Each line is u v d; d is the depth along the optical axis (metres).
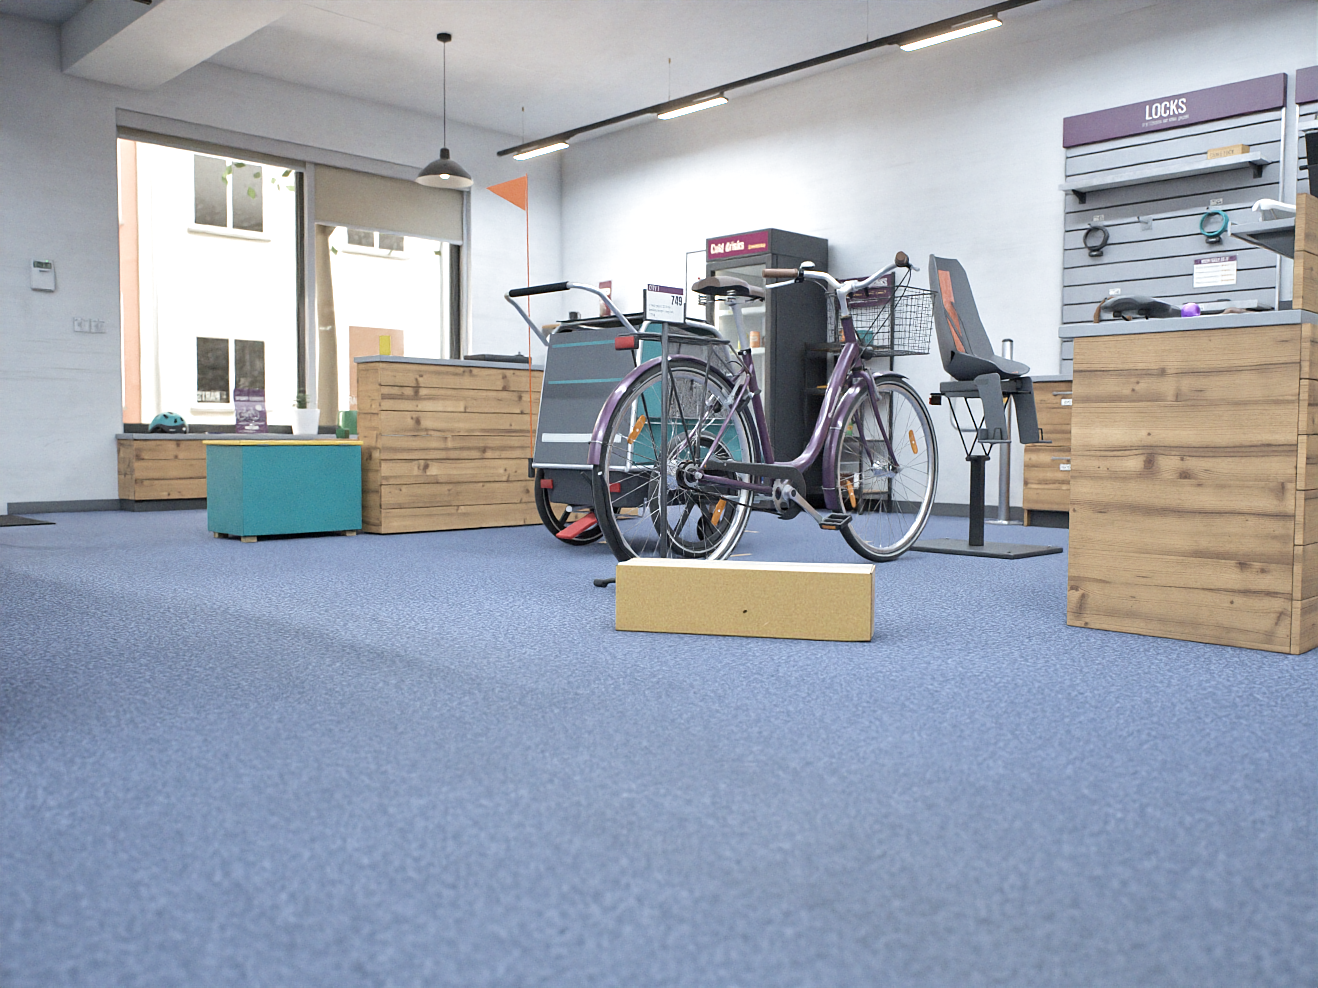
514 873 1.203
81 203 6.693
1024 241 6.372
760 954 1.017
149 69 6.508
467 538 5.124
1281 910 1.119
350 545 4.769
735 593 2.631
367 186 8.090
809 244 7.161
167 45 6.105
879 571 3.943
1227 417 2.531
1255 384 2.487
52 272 6.565
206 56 6.279
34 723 1.814
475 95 7.862
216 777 1.533
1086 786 1.515
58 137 6.591
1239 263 5.535
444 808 1.411
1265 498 2.480
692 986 0.957
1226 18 5.573
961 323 4.816
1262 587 2.490
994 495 6.557
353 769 1.574
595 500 3.218
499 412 5.684
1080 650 2.489
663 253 8.432
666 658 2.374
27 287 6.509
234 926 1.069
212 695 2.015
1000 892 1.159
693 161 8.182
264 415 7.383
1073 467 2.791
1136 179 5.773
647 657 2.384
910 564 4.167
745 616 2.628
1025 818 1.386
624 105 8.080
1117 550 2.719
